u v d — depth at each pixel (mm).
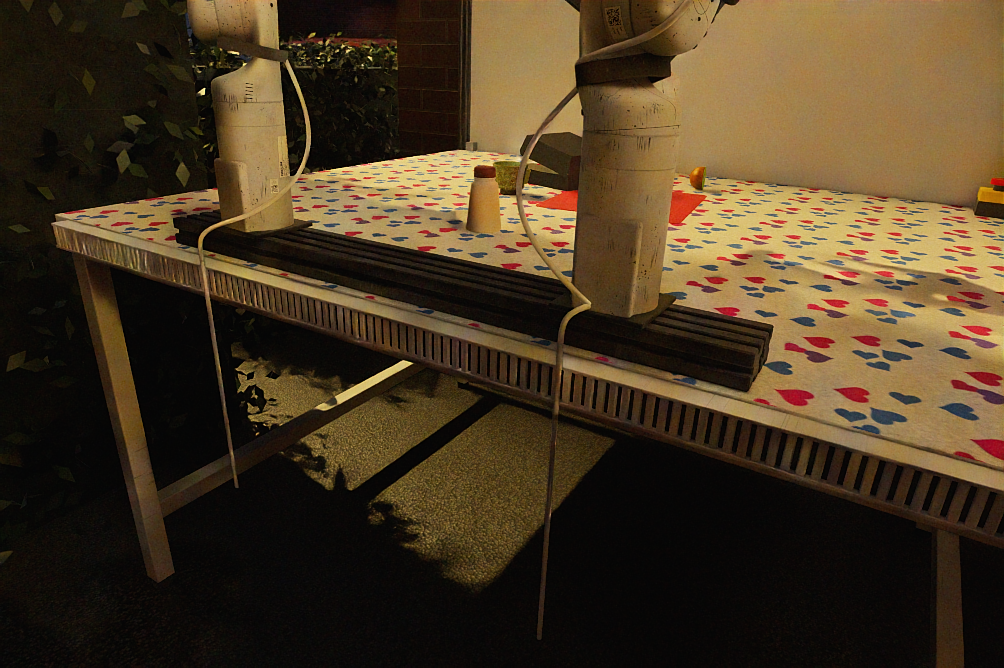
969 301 868
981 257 1084
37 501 1665
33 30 1424
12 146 1441
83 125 1559
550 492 698
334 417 1881
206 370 2023
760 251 1074
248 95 850
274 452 1711
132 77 1631
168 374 1901
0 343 1511
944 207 1492
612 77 585
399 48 2344
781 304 834
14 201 1470
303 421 1789
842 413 572
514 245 1063
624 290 635
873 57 1516
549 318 692
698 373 622
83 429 1728
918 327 772
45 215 1532
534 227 1182
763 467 571
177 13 1691
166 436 1953
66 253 1527
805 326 764
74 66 1512
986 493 483
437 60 2278
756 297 856
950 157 1498
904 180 1561
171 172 1778
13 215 1474
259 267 915
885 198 1574
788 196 1554
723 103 1723
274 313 872
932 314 816
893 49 1491
